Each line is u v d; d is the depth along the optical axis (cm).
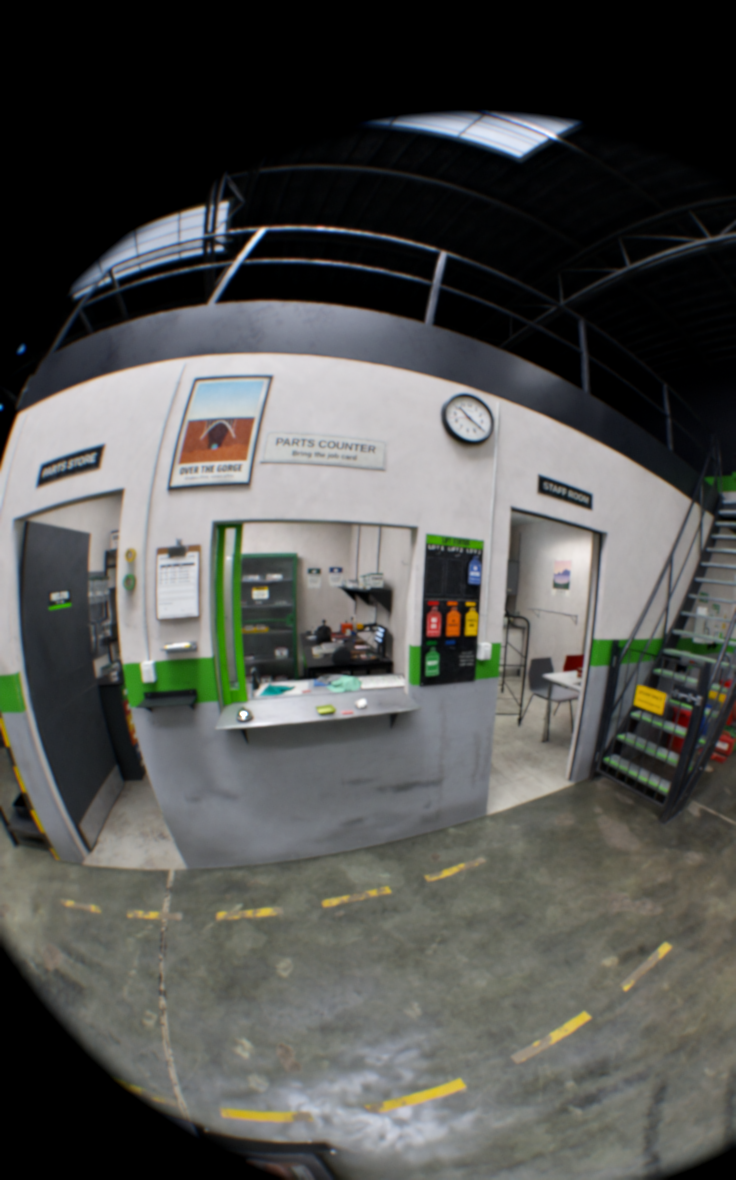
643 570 261.6
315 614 471.8
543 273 228.3
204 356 78.8
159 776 115.5
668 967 98.4
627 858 181.8
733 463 342.3
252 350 91.0
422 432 148.6
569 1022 79.9
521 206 108.3
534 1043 71.3
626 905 143.9
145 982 45.9
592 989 95.4
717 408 342.5
